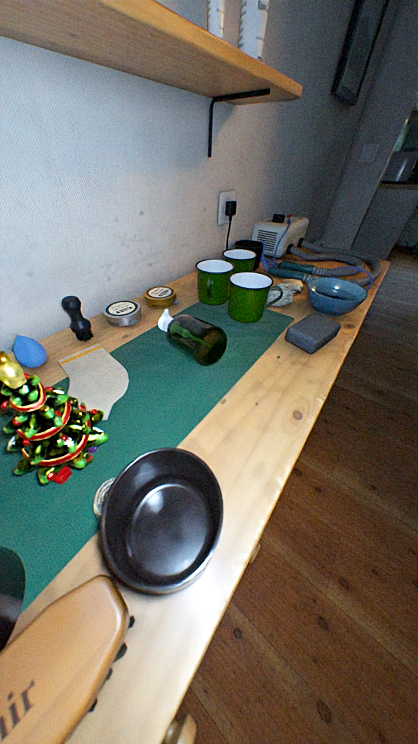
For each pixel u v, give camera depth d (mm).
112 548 154
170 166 511
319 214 1501
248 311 452
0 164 311
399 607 669
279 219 774
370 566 737
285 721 531
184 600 177
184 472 220
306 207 1265
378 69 1199
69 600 146
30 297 407
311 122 910
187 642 161
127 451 265
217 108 541
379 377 1389
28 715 116
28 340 346
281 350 413
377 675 580
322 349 416
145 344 420
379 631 635
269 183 862
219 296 516
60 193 376
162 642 161
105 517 157
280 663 593
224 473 249
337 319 496
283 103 724
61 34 261
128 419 298
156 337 437
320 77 823
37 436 194
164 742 185
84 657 130
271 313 510
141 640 162
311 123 914
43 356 366
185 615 171
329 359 395
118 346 417
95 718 139
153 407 313
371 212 1963
